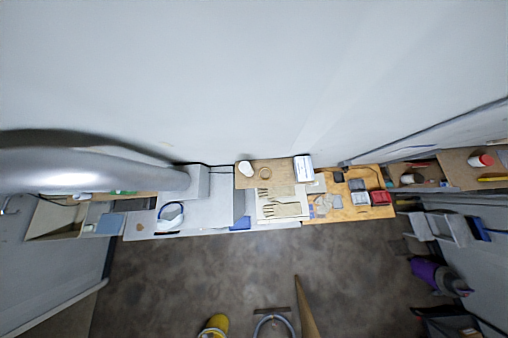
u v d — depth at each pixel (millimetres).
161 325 1765
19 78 217
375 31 190
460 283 1466
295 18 169
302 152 782
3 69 202
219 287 1872
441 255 1872
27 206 1321
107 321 1786
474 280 1586
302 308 1539
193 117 360
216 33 178
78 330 1765
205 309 1805
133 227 1291
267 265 1937
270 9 159
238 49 200
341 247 1986
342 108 372
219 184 901
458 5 169
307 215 892
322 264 1929
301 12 164
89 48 184
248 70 235
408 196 2176
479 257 1533
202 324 1761
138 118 345
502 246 1376
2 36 164
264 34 184
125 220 1316
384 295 1815
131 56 198
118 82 239
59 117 318
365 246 1984
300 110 366
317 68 242
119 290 1882
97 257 1822
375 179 1383
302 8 160
